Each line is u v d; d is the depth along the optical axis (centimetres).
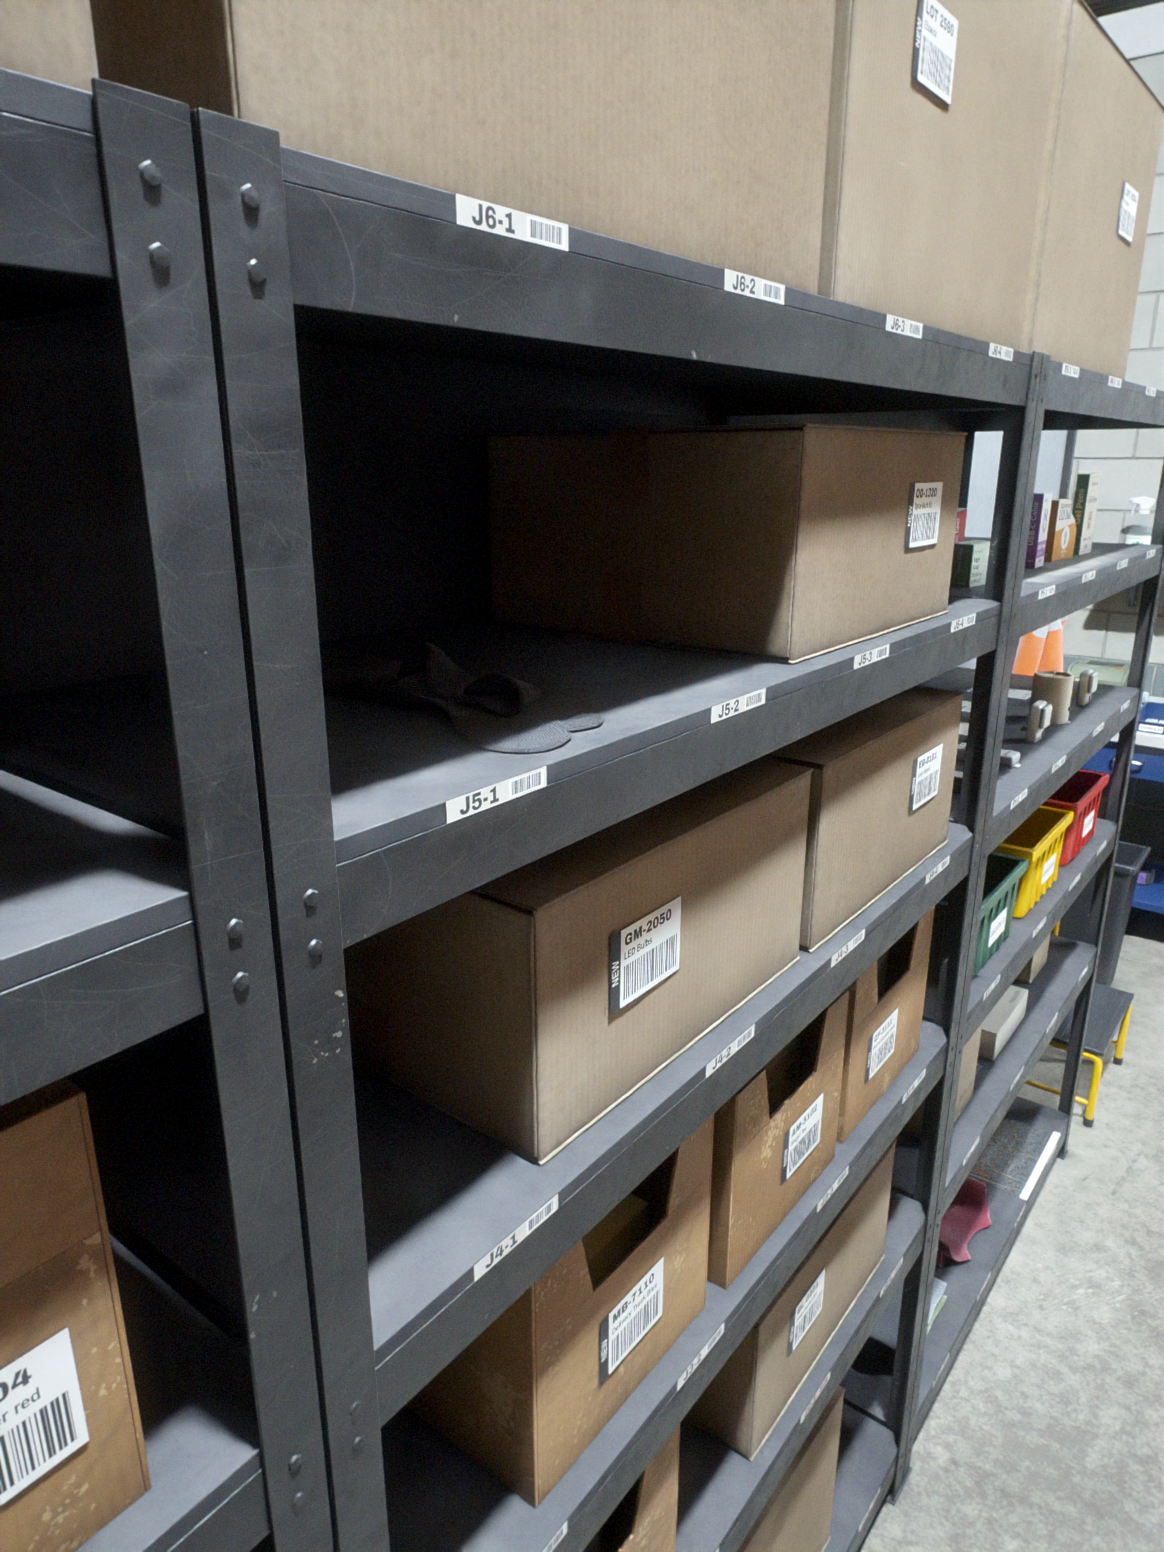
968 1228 235.1
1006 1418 202.8
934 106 98.6
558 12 57.7
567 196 60.9
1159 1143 284.2
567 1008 77.4
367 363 107.6
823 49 79.9
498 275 54.1
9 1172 44.5
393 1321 64.4
